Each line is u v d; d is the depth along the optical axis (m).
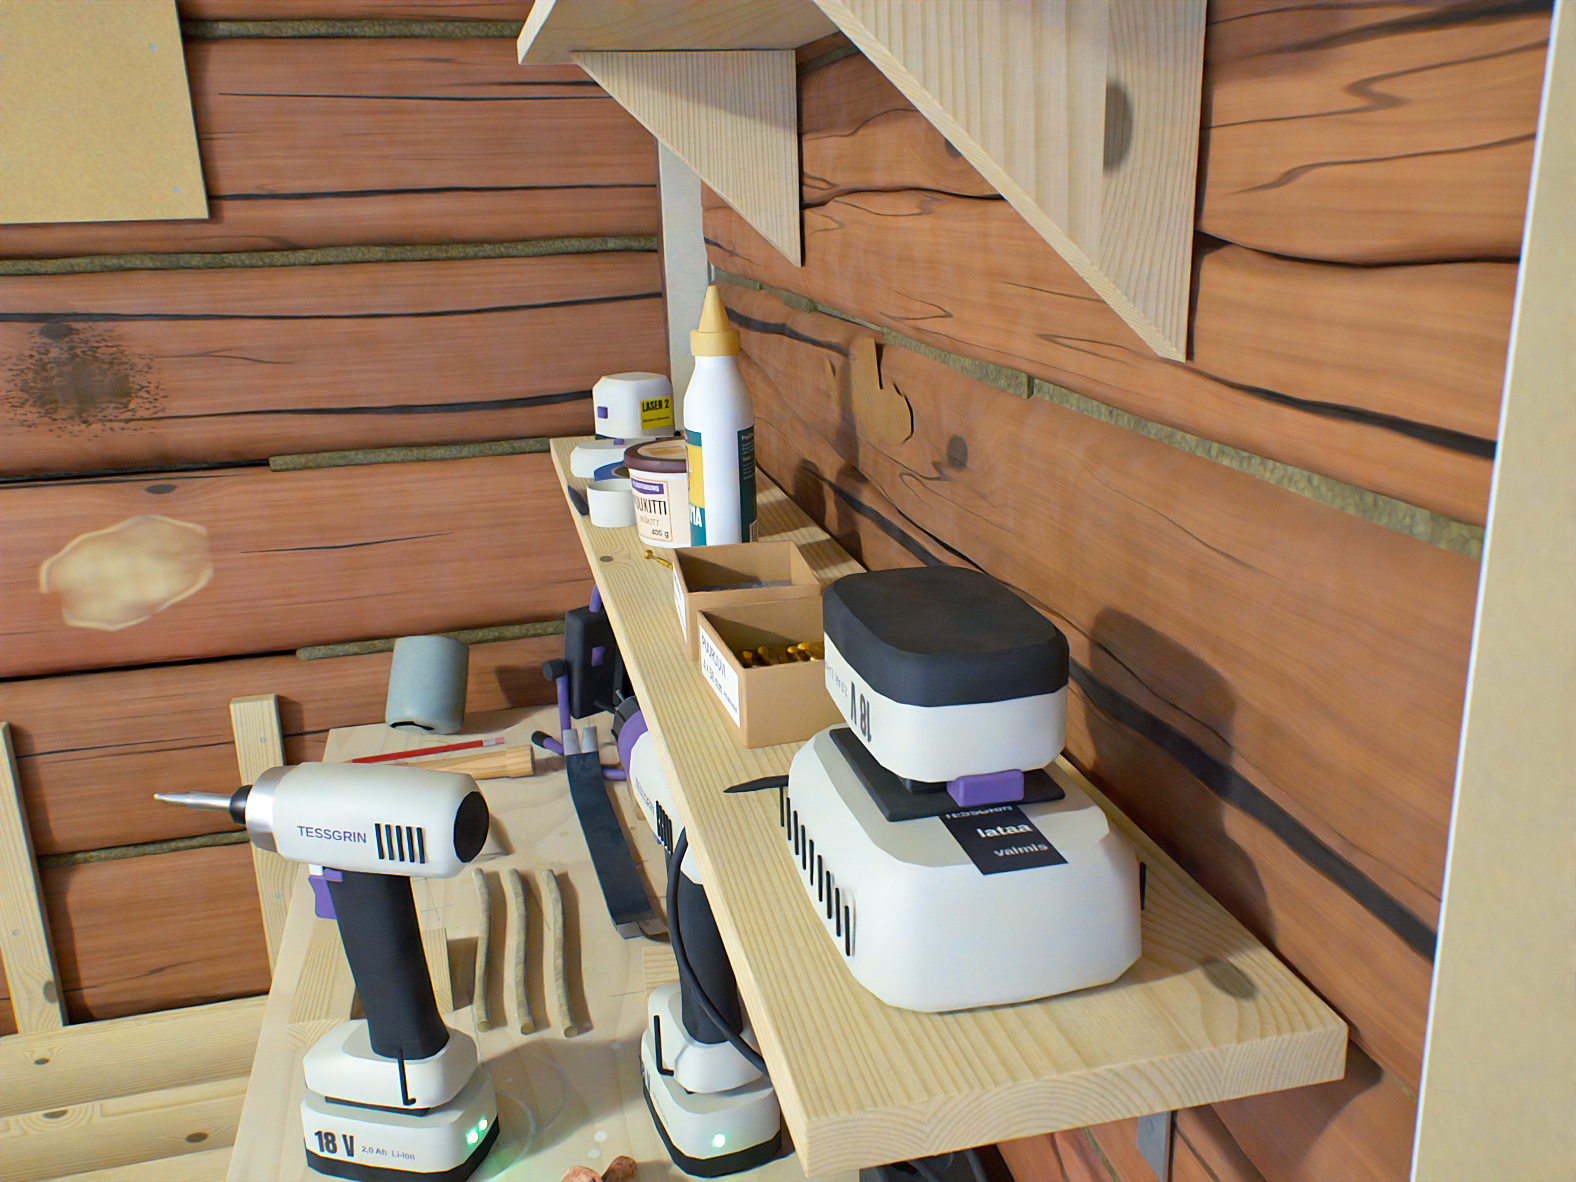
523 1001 1.017
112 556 1.519
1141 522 0.570
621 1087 0.934
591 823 1.302
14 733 1.548
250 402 1.509
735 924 0.522
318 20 1.438
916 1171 0.812
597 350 1.579
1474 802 0.326
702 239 1.532
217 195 1.446
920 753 0.468
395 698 1.477
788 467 1.216
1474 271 0.387
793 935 0.513
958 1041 0.448
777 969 0.492
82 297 1.447
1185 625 0.544
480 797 0.801
